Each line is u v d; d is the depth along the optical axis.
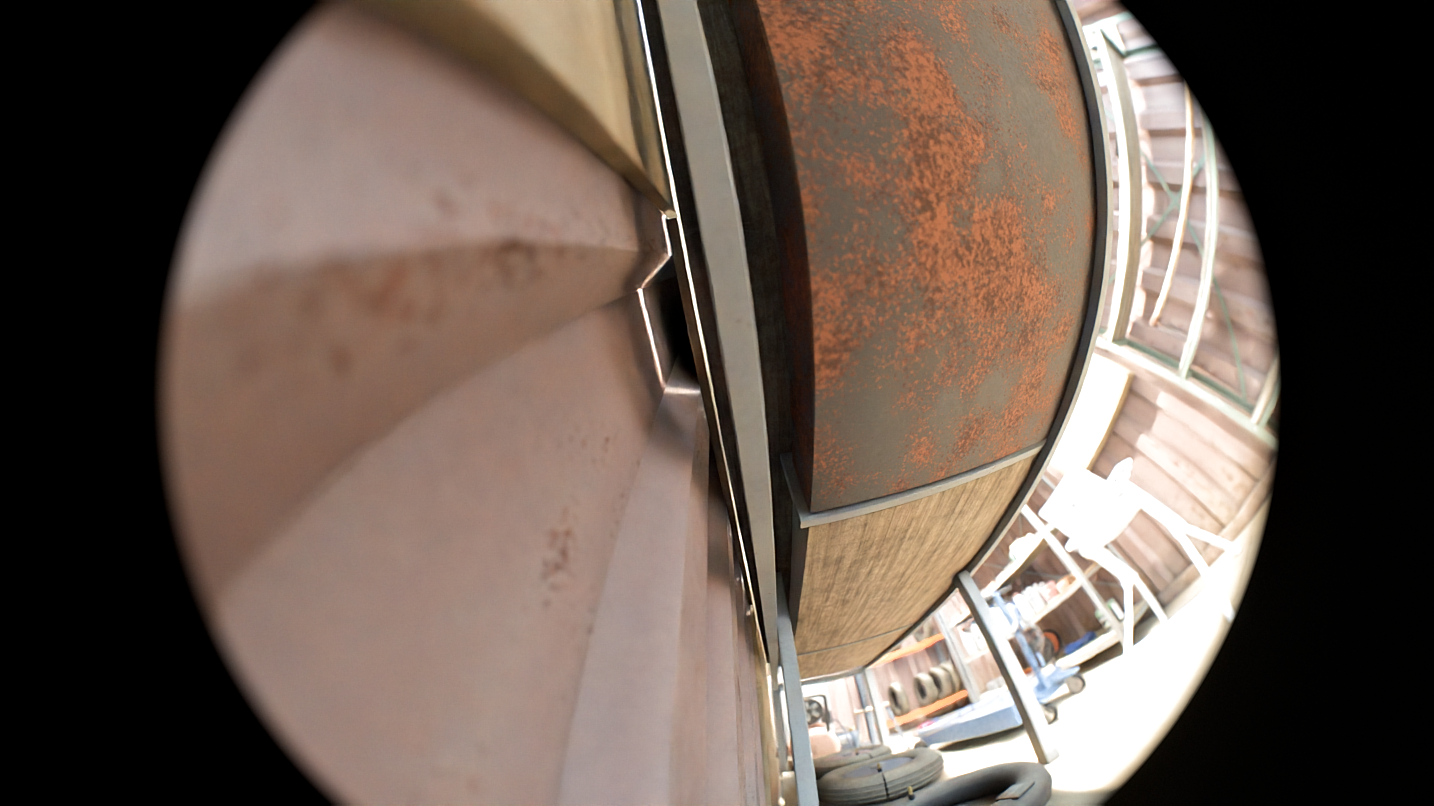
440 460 0.058
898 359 0.237
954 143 0.140
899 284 0.205
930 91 0.119
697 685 0.131
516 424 0.096
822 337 0.228
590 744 0.058
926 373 0.243
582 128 0.081
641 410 0.255
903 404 0.260
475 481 0.070
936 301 0.210
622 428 0.205
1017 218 0.162
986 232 0.175
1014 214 0.161
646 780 0.052
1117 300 0.477
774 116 0.167
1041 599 0.833
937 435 0.281
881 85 0.125
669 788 0.051
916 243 0.188
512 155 0.052
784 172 0.192
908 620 0.655
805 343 0.254
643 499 0.200
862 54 0.112
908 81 0.118
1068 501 0.650
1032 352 0.229
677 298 0.569
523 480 0.094
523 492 0.092
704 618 0.194
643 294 0.313
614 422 0.192
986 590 1.355
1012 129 0.117
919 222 0.179
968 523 0.385
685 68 0.104
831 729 1.240
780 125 0.163
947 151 0.145
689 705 0.108
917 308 0.214
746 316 0.181
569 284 0.114
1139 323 0.457
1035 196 0.146
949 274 0.197
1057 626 0.790
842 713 1.862
